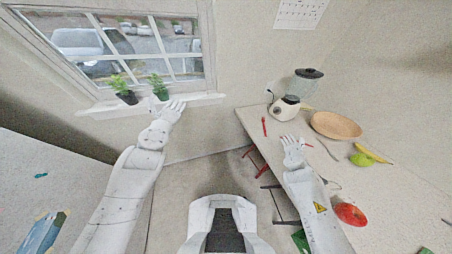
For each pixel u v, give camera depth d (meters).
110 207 0.199
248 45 0.551
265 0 0.436
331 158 0.573
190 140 1.106
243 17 0.459
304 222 0.258
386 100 0.559
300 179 0.330
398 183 0.489
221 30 0.472
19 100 0.467
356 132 0.633
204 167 1.375
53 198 0.442
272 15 0.481
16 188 0.366
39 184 0.416
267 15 0.476
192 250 0.199
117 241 0.186
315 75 0.528
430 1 0.412
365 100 0.629
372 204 0.428
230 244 0.275
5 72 0.393
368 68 0.591
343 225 0.380
